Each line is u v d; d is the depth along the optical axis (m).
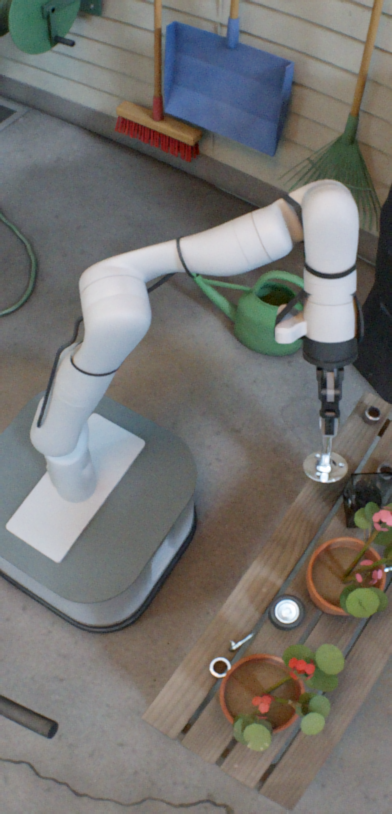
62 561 1.453
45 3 1.909
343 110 1.942
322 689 0.856
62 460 1.349
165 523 1.510
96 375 1.021
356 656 1.114
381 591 0.974
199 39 1.944
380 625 1.144
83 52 2.356
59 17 2.003
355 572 1.061
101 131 2.641
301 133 2.102
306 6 1.724
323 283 0.872
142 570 1.454
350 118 1.843
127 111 2.327
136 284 0.921
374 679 1.092
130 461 1.575
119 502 1.532
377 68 1.755
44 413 1.181
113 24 2.175
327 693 1.079
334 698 1.075
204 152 2.418
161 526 1.506
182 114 2.177
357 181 2.120
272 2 1.772
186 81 2.100
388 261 1.685
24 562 1.447
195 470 1.580
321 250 0.843
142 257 0.916
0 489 1.534
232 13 1.791
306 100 1.991
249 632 1.135
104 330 0.907
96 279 0.913
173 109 2.184
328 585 1.092
